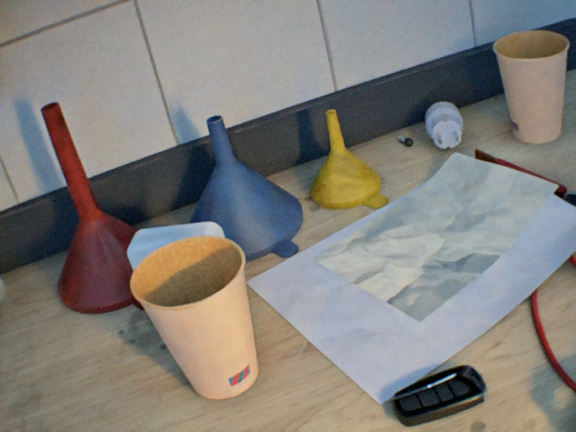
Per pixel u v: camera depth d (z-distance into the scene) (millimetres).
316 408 553
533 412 501
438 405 514
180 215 844
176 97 816
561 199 702
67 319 714
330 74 869
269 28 817
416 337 596
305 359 603
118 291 710
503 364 549
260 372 600
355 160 793
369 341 604
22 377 647
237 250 561
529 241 661
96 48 759
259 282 704
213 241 581
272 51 831
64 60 752
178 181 841
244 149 852
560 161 777
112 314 707
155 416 577
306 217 787
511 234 675
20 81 744
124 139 816
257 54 826
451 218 726
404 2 859
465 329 591
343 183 783
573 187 679
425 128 903
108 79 779
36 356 671
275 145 863
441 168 797
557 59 755
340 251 719
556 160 781
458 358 567
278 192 774
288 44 834
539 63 752
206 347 540
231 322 540
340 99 865
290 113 852
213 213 748
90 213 714
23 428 587
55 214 805
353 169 787
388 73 894
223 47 809
